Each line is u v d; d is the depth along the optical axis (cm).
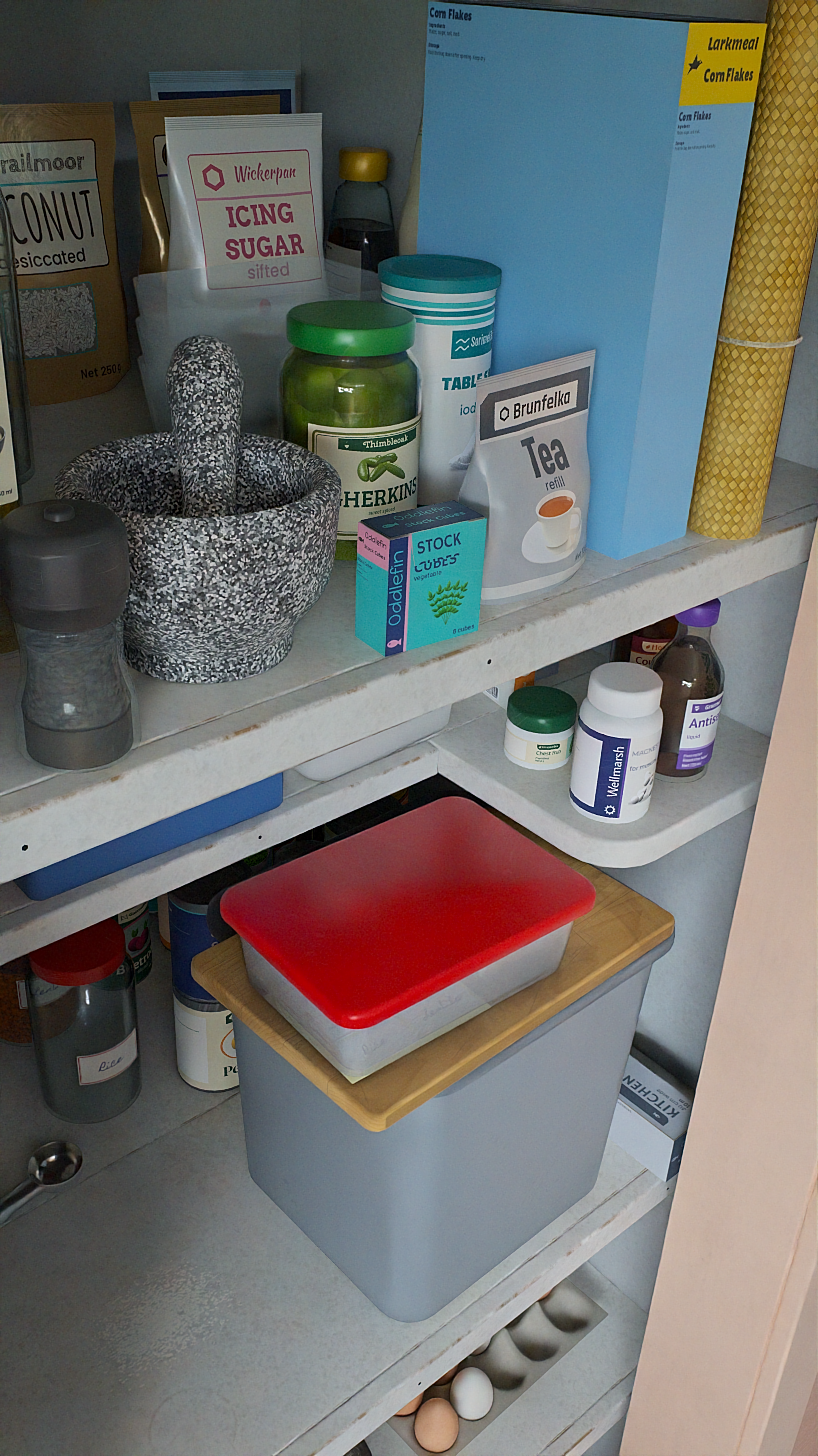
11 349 97.3
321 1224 106.0
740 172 72.5
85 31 109.6
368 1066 84.4
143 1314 102.9
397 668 66.2
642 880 122.7
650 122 68.5
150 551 58.0
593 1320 138.8
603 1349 138.6
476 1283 106.6
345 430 72.2
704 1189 110.9
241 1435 94.9
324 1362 100.0
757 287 75.5
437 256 79.8
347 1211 101.5
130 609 60.1
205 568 58.4
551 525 72.3
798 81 70.1
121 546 53.4
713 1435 120.4
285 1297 104.7
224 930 98.8
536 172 74.8
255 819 93.0
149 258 103.4
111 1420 95.4
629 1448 131.5
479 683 70.5
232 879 115.6
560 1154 106.1
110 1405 96.4
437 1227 96.8
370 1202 97.9
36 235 95.8
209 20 116.3
